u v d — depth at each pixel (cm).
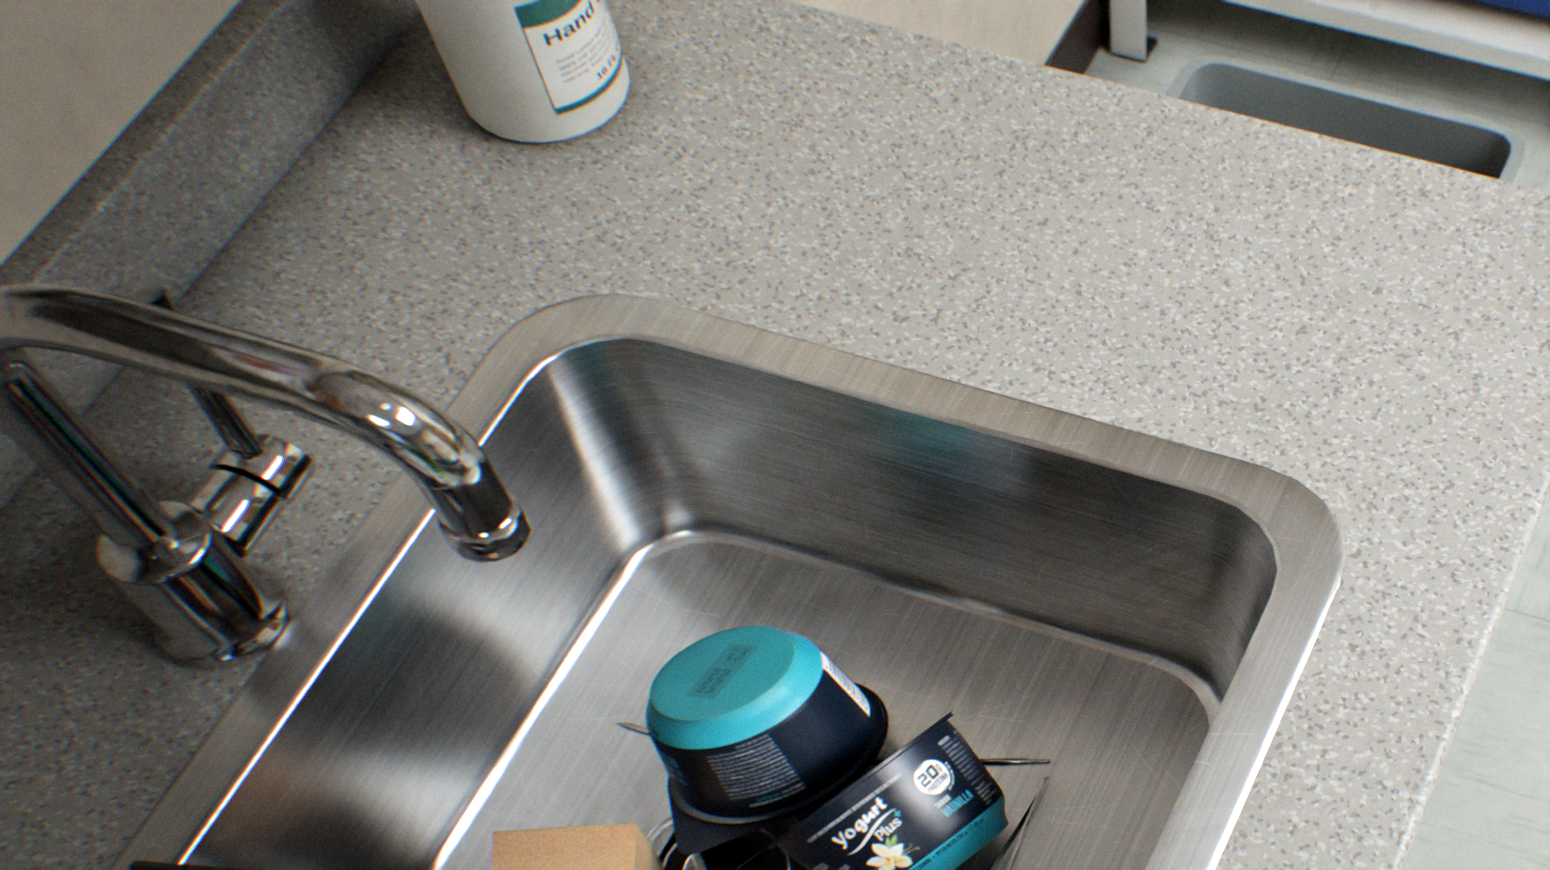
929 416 95.6
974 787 96.7
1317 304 99.5
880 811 94.3
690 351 97.2
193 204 96.5
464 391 95.7
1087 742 105.8
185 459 93.7
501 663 102.0
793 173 102.9
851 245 100.7
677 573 110.3
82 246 90.8
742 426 101.6
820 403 97.5
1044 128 104.7
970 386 96.6
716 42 107.2
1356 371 97.6
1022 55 206.0
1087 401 96.4
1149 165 103.7
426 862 101.3
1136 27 221.9
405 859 99.5
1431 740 88.0
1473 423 96.2
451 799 101.7
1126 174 103.3
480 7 94.3
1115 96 105.9
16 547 91.2
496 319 98.0
